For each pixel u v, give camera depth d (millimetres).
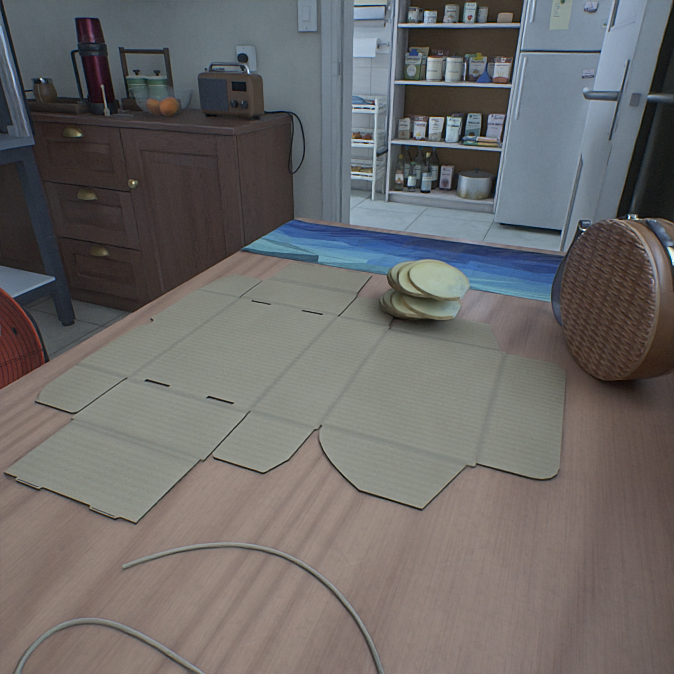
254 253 978
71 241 2364
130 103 2221
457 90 3966
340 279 865
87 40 1956
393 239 1053
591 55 3030
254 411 552
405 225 3712
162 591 372
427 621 355
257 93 1936
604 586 379
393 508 441
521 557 400
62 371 620
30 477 464
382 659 332
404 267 725
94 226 2279
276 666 328
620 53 1108
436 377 611
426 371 622
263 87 2170
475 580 382
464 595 372
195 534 416
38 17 2429
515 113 3308
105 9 2284
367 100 4256
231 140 1837
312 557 398
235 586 376
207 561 394
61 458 486
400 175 4166
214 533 417
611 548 408
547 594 373
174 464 480
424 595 371
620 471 482
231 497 450
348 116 2201
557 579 383
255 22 2065
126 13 2255
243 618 355
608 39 1487
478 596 371
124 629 345
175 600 366
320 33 1992
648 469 485
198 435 516
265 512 436
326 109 2099
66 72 2505
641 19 881
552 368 630
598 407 568
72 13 2353
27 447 503
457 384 599
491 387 594
